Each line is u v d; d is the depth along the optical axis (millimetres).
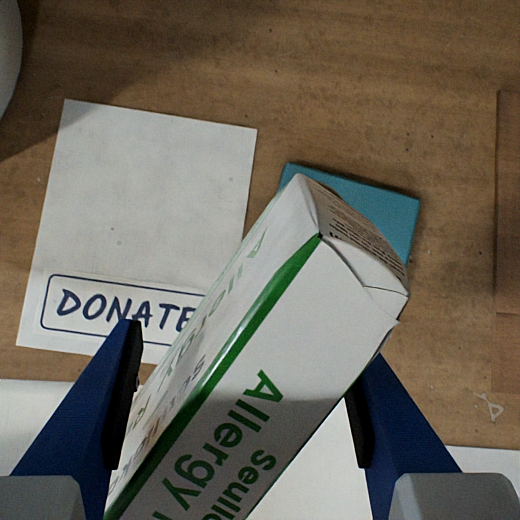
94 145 327
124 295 315
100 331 311
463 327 329
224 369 97
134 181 326
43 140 326
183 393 106
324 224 96
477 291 333
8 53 299
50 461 86
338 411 317
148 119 332
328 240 92
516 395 326
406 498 79
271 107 340
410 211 328
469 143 346
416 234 335
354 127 342
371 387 104
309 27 349
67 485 79
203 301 154
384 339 98
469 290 333
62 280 313
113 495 109
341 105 344
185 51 341
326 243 92
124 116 331
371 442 99
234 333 96
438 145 345
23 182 322
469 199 341
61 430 92
